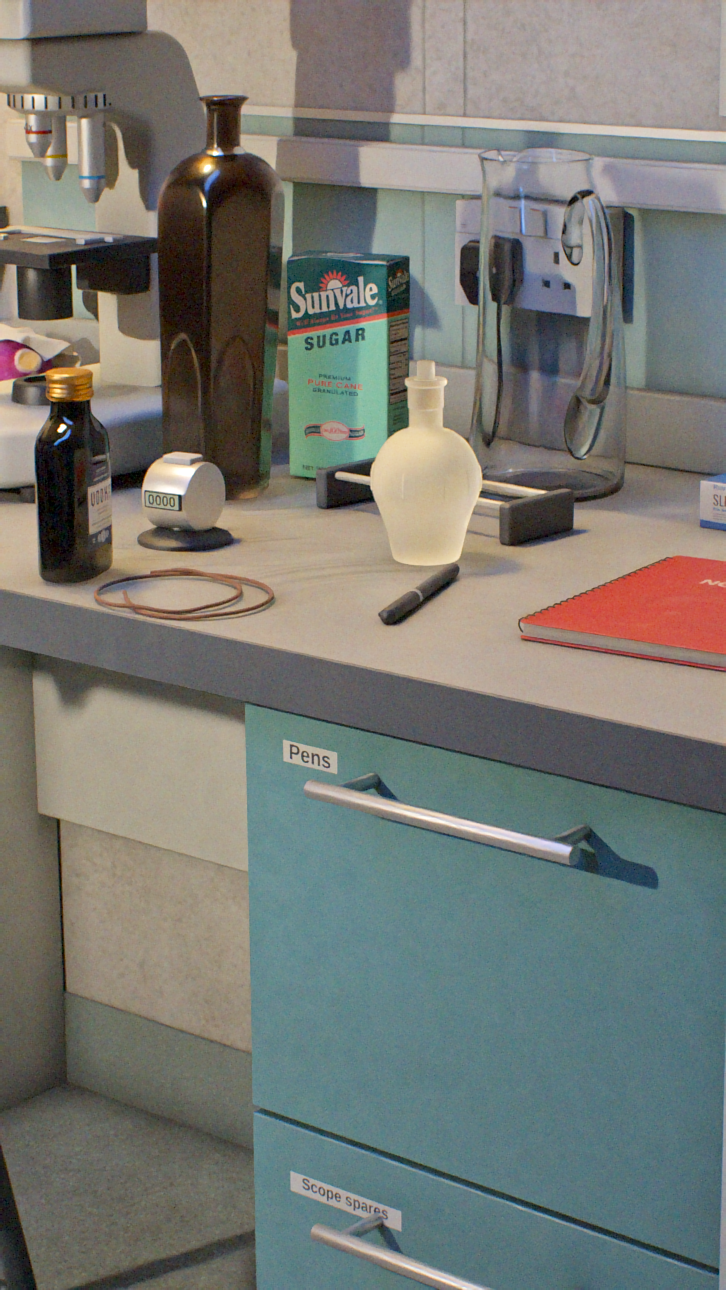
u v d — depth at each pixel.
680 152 2.192
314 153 2.407
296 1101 1.847
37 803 2.793
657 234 2.221
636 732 1.556
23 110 2.174
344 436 2.179
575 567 1.919
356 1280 1.844
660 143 2.202
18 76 2.127
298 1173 1.859
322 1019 1.816
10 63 2.130
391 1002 1.773
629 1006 1.650
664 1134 1.653
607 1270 1.703
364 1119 1.810
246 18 2.451
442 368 2.365
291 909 1.814
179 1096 2.784
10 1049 2.818
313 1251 1.865
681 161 2.183
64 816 2.771
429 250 2.372
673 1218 1.661
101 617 1.815
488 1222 1.758
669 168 2.180
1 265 2.714
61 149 2.225
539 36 2.257
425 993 1.753
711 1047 1.617
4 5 2.107
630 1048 1.656
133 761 2.691
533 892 1.680
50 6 2.113
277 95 2.446
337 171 2.395
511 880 1.689
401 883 1.747
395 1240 1.814
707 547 1.974
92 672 2.703
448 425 2.372
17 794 2.770
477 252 2.270
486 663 1.684
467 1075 1.744
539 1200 1.727
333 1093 1.823
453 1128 1.761
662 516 2.072
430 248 2.370
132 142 2.251
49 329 2.660
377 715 1.678
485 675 1.658
